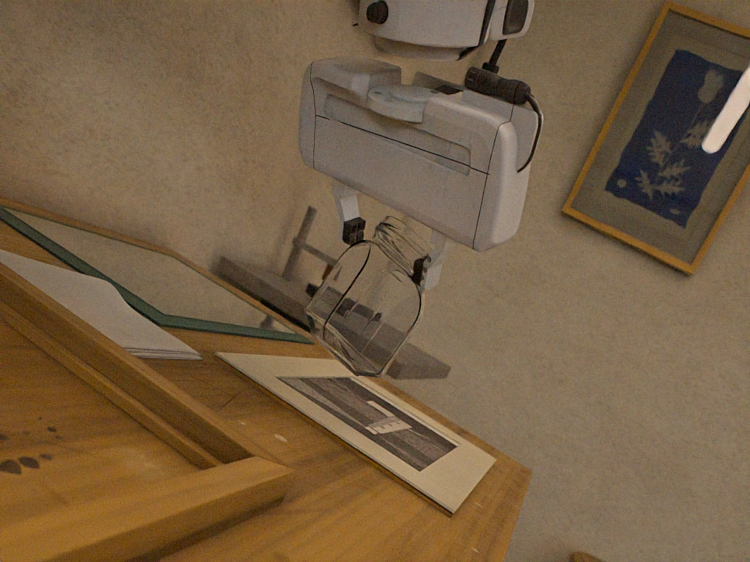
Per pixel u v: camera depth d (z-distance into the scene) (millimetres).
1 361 343
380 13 364
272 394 550
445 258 459
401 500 472
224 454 346
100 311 513
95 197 917
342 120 461
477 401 2071
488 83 373
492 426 2060
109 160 906
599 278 1864
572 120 1840
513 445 2038
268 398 544
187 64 944
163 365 481
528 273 1950
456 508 500
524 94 361
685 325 1781
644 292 1816
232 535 297
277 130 1227
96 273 635
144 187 993
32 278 478
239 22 994
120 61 839
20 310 401
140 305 605
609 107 1793
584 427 1936
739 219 1691
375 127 440
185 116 994
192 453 347
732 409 1756
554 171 1880
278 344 797
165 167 1011
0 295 407
